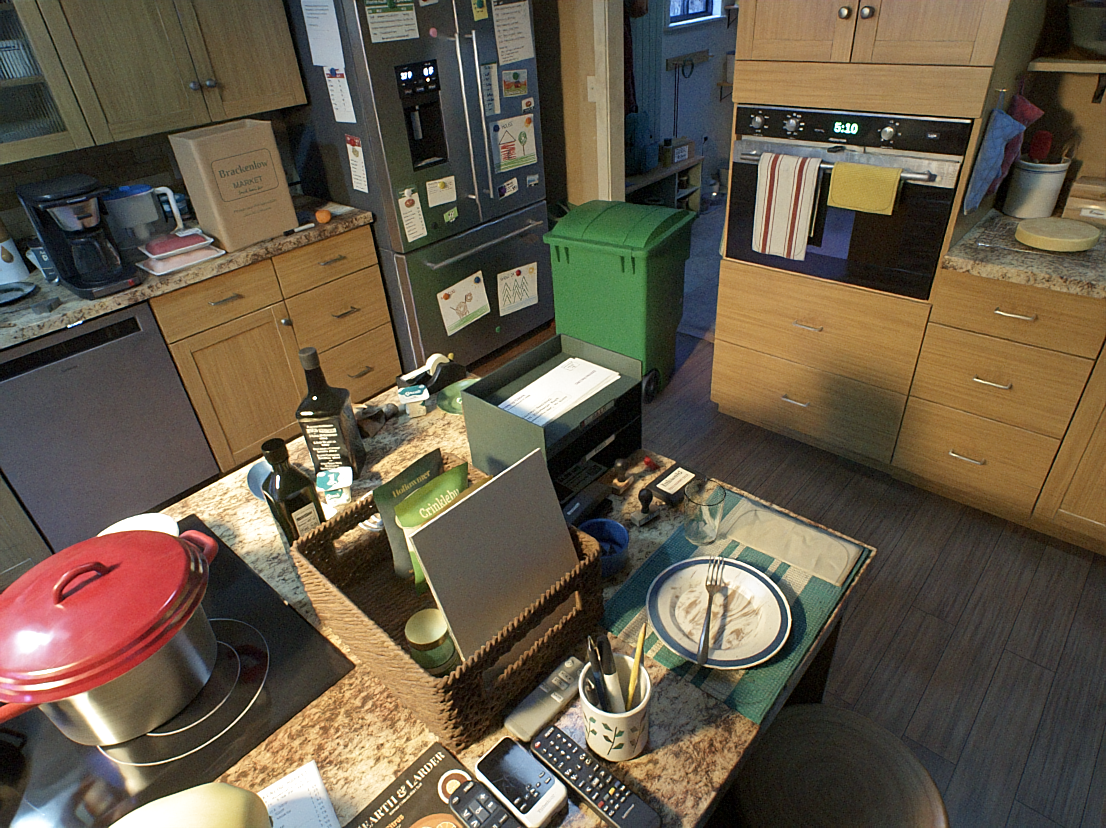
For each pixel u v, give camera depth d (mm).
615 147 3498
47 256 2269
